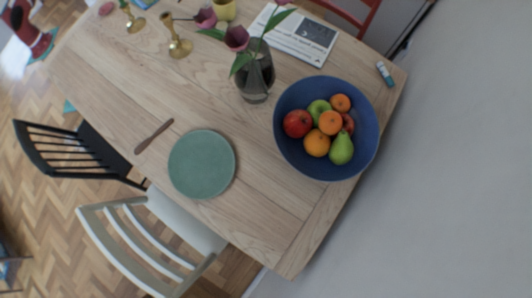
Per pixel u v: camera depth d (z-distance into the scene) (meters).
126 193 1.364
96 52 0.744
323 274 0.531
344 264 0.467
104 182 1.373
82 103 0.696
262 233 0.626
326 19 1.518
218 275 1.280
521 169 0.160
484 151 0.240
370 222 0.484
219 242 0.895
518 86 0.202
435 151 0.380
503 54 0.256
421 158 0.422
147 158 0.661
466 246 0.194
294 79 0.725
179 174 0.644
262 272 1.203
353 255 0.457
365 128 0.649
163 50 0.742
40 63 1.585
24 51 1.631
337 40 0.764
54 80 0.719
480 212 0.199
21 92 1.517
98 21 0.782
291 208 0.642
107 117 0.686
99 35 0.763
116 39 0.756
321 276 0.533
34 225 1.270
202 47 0.745
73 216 1.311
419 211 0.331
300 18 0.771
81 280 1.214
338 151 0.595
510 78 0.225
